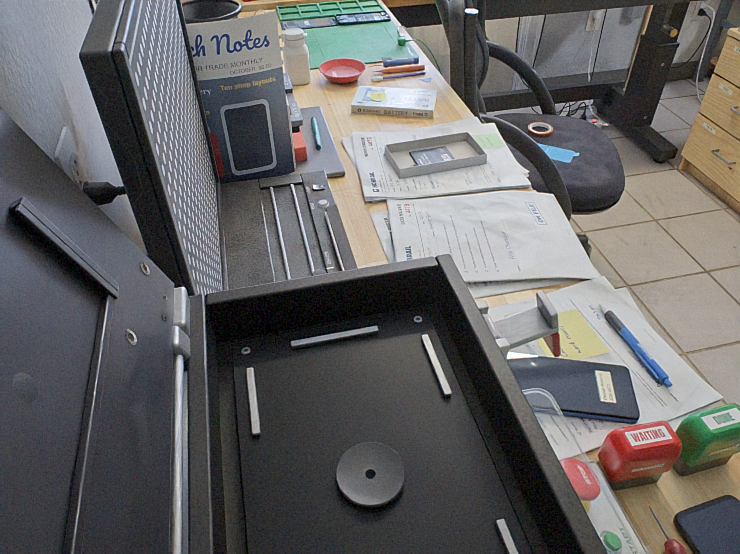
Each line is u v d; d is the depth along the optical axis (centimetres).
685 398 63.9
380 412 34.7
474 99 130.2
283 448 32.9
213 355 37.4
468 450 32.7
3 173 25.6
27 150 28.2
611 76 299.9
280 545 28.9
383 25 153.2
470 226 86.5
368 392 35.8
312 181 94.4
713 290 190.2
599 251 206.0
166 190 38.1
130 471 24.7
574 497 27.5
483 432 34.7
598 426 61.5
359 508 30.3
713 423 53.8
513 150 162.4
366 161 102.1
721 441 53.5
